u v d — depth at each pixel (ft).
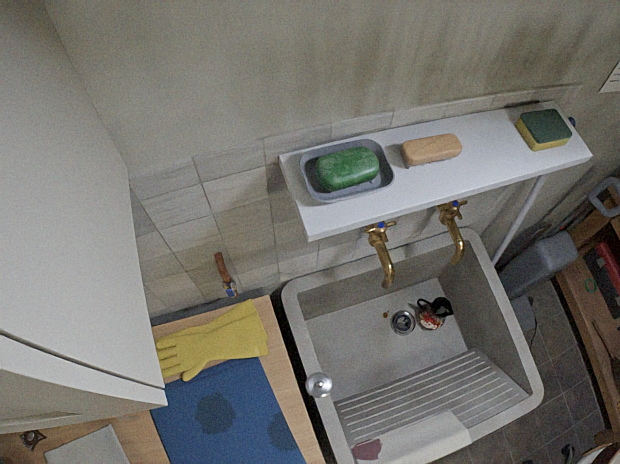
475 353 4.158
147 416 2.995
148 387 1.181
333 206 1.884
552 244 4.593
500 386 3.572
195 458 2.856
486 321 3.947
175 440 2.909
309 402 4.721
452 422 3.321
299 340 3.507
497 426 3.168
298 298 3.838
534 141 2.009
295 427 3.013
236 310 3.385
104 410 1.083
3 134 0.643
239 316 3.366
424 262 4.150
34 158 0.784
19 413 0.983
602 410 5.614
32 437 2.780
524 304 6.232
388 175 1.904
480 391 3.601
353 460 3.075
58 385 0.658
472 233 3.969
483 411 3.333
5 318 0.534
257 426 2.992
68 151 1.019
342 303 4.499
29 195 0.730
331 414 3.241
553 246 4.582
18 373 0.529
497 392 3.513
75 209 0.994
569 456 4.992
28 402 0.741
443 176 1.970
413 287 4.809
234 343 3.232
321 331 4.576
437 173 1.976
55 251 0.808
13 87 0.701
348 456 3.087
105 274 1.112
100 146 1.359
